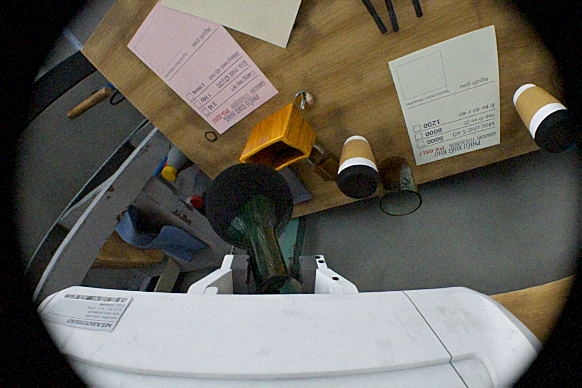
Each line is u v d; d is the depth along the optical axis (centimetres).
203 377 6.9
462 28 29.3
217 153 51.1
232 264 14.0
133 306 9.0
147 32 34.2
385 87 37.0
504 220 49.7
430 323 9.1
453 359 7.6
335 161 46.7
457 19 28.6
